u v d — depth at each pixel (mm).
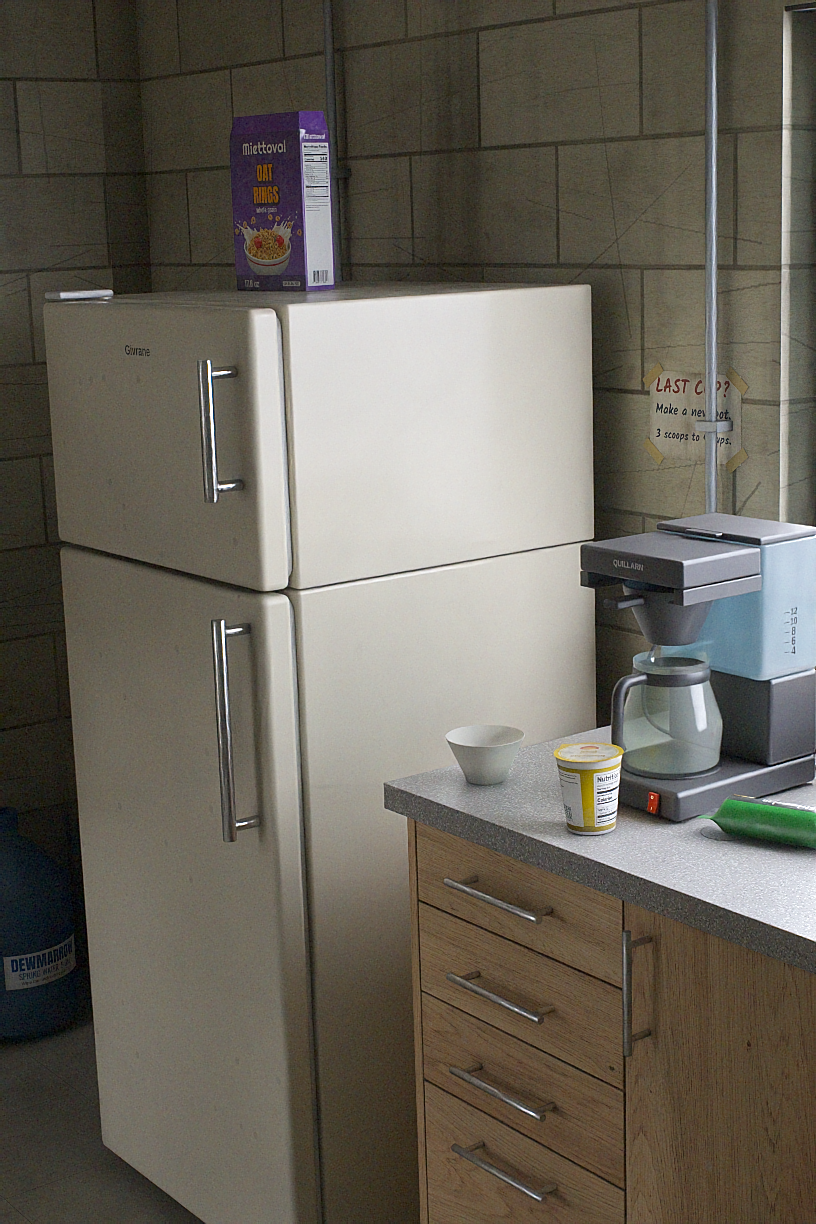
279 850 2846
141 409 2965
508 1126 2704
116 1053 3396
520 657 3080
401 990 3031
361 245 3645
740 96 2823
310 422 2764
